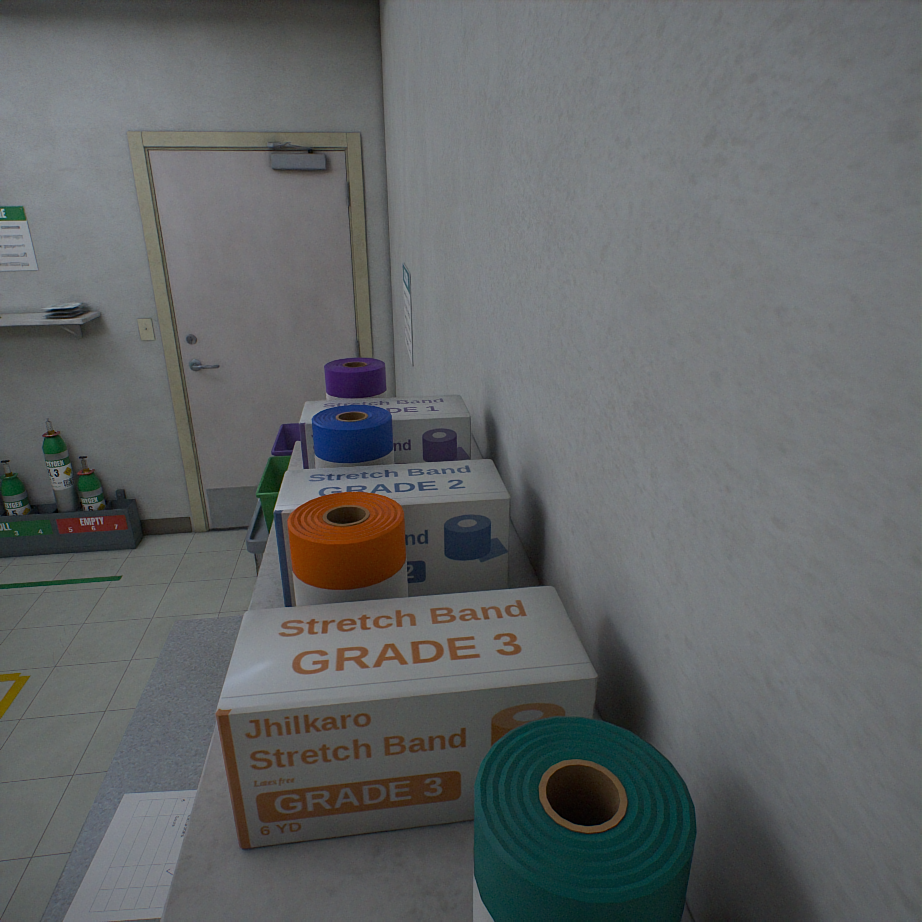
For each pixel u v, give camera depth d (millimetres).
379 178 3357
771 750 211
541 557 505
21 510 3579
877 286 156
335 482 494
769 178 196
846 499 171
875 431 160
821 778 187
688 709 268
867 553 164
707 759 255
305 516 386
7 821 2094
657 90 266
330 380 721
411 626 328
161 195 3252
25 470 3642
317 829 304
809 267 180
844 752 177
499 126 572
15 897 1865
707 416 240
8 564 3569
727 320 223
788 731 201
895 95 148
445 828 312
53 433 3491
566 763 217
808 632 189
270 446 3786
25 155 3112
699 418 246
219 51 3069
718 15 218
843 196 166
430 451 652
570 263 392
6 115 3046
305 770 290
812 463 183
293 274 3468
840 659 176
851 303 165
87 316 3254
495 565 488
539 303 469
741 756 229
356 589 369
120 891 959
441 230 1054
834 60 166
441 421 643
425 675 294
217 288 3442
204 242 3354
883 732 162
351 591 368
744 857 231
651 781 210
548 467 469
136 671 2755
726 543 232
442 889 285
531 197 475
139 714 1289
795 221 185
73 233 3257
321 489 482
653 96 270
